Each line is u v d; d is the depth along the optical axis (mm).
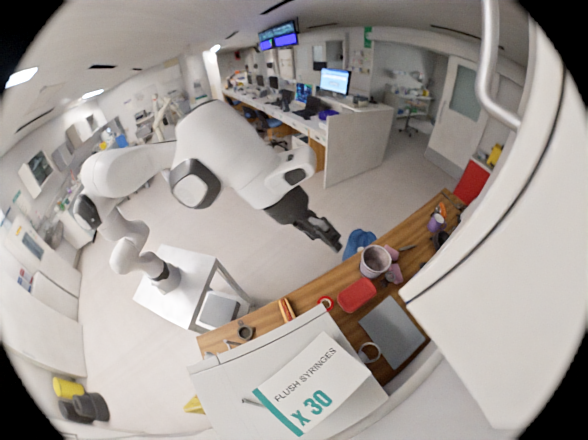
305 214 302
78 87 1169
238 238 2130
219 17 1547
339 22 2477
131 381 952
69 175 2068
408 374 370
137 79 3723
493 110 53
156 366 1137
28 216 810
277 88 3186
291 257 1923
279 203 278
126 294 1633
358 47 3061
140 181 315
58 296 1040
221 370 380
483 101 56
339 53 6135
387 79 3562
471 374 88
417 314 163
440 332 133
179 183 238
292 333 451
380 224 2118
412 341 576
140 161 295
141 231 605
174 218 2435
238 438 242
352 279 811
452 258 109
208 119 193
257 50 5901
